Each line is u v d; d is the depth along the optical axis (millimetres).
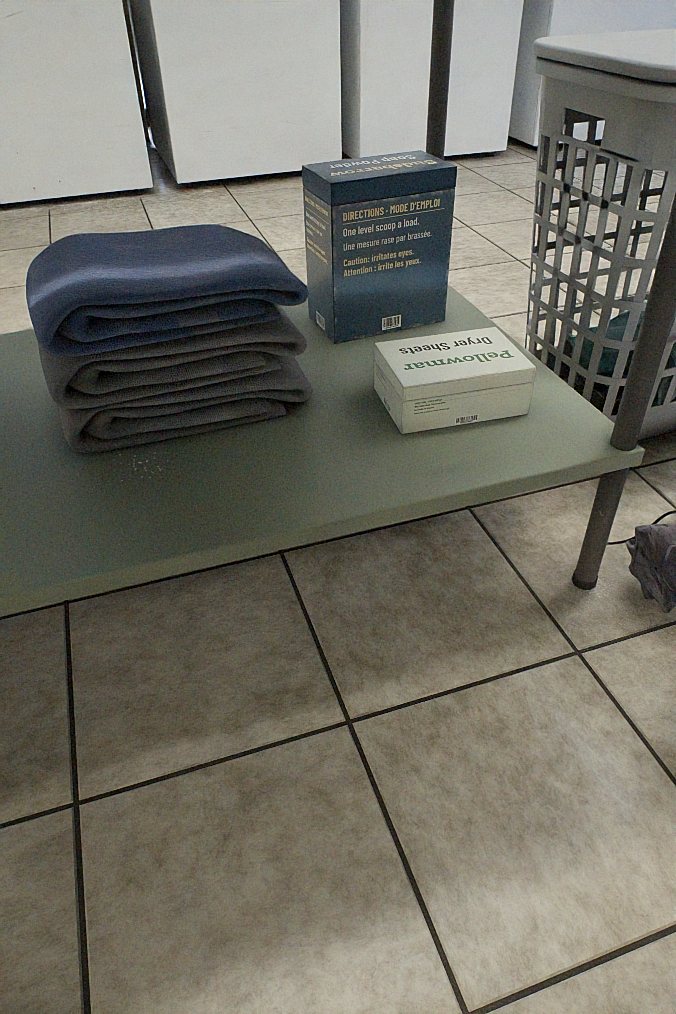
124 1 2965
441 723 861
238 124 2585
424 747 836
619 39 1081
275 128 2634
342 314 1089
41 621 999
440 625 982
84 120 2410
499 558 1084
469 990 642
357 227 1016
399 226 1042
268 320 867
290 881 720
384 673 920
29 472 862
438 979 650
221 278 830
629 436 864
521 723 859
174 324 823
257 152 2663
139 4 2566
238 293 844
